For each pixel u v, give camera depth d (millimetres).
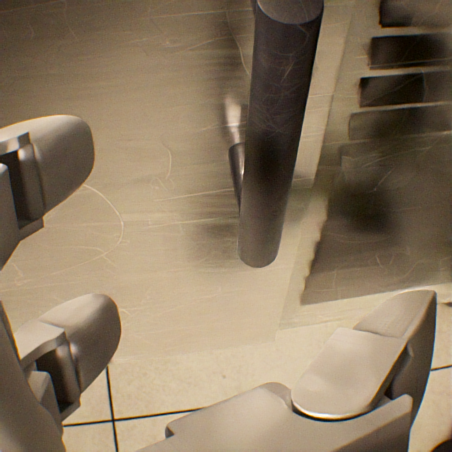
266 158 306
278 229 369
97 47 318
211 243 511
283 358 904
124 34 313
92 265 512
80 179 208
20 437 93
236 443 115
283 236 519
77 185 207
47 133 195
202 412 124
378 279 667
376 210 542
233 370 896
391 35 376
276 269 569
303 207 485
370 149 472
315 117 395
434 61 390
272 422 120
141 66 335
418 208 566
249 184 332
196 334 673
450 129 454
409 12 354
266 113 280
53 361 211
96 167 404
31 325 212
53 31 303
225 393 883
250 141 304
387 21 355
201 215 473
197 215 472
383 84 411
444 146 480
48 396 190
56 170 196
